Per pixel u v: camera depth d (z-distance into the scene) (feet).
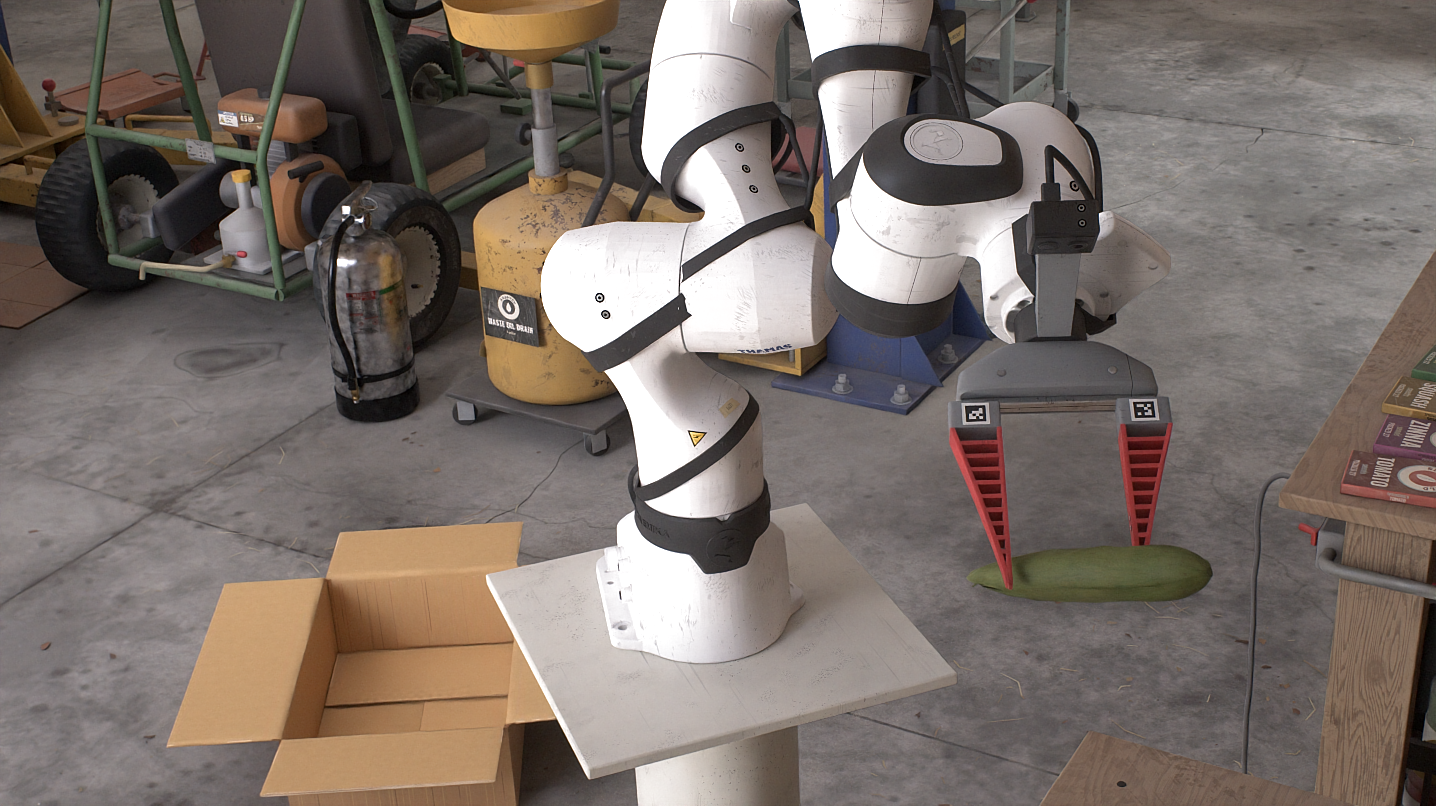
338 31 14.804
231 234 14.744
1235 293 15.198
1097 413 13.412
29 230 17.706
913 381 13.878
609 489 12.718
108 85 20.886
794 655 5.604
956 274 4.606
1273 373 13.866
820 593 5.905
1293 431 13.043
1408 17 22.166
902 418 13.468
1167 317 14.837
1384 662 6.755
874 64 4.846
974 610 11.195
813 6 4.875
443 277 14.900
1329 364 13.961
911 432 13.269
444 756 9.157
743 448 5.387
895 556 11.784
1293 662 10.580
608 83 11.960
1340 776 7.037
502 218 12.807
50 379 14.692
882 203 4.397
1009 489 12.484
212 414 14.012
